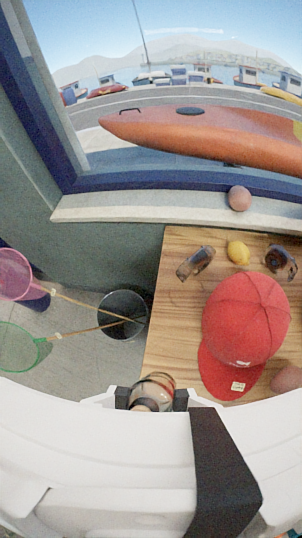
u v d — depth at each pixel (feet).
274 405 0.179
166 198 1.522
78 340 3.698
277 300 0.834
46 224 1.979
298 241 1.299
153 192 1.589
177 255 1.466
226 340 0.848
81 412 0.203
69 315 4.028
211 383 0.911
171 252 1.489
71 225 1.918
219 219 1.320
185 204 1.451
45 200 1.608
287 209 1.253
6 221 2.058
